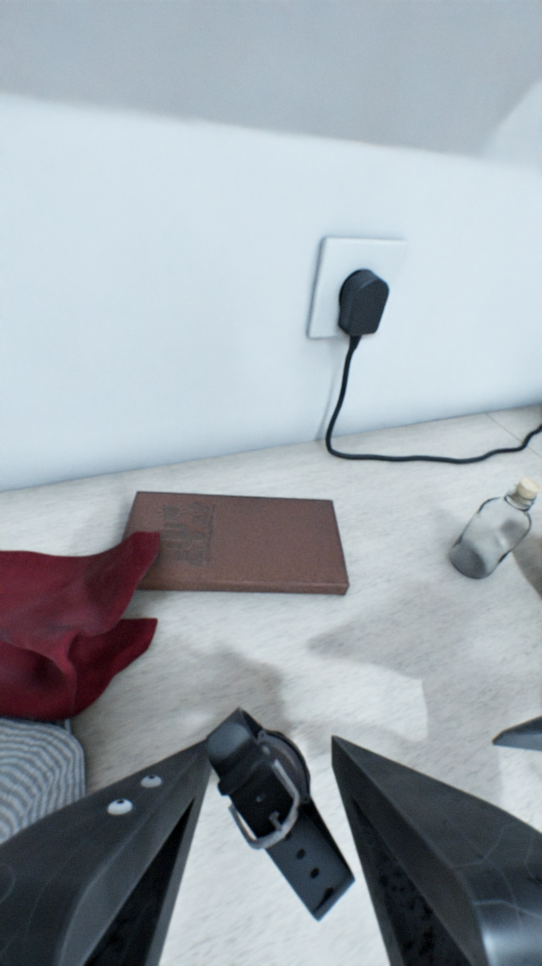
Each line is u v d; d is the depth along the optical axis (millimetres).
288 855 90
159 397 350
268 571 301
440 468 448
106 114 216
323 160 270
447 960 70
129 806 73
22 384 299
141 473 390
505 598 327
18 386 298
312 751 233
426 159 294
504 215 351
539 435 525
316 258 316
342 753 108
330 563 313
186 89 220
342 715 249
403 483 422
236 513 341
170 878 83
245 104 234
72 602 276
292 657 273
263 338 348
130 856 64
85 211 242
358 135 267
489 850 58
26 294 260
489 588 333
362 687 263
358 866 198
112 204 244
